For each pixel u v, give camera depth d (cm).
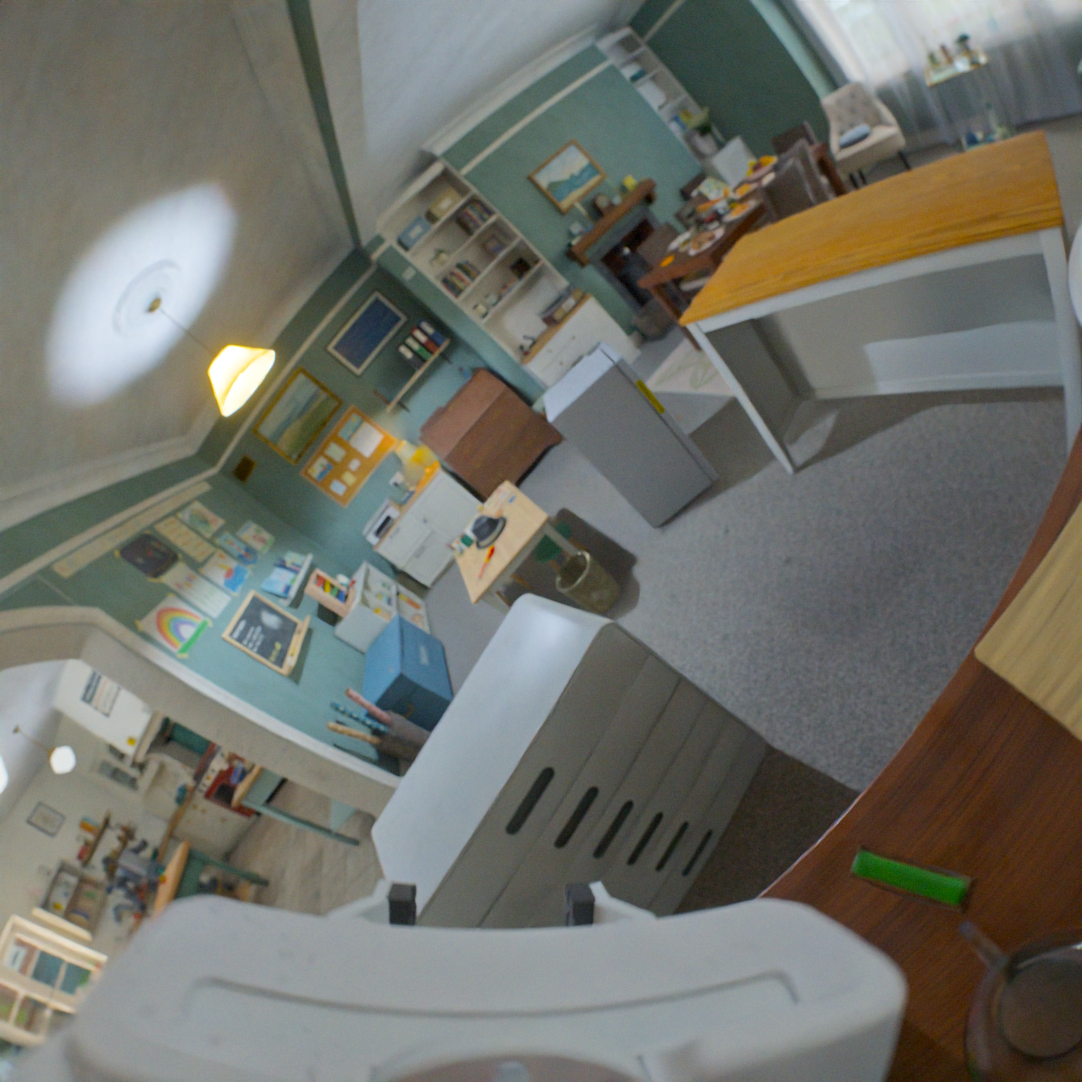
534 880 86.2
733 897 106.7
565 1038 5.6
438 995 7.7
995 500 112.2
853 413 183.0
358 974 7.9
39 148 58.5
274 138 156.2
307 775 216.1
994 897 23.6
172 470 313.3
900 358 134.1
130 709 373.4
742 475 218.4
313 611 334.2
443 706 281.5
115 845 380.0
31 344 108.3
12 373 106.2
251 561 316.3
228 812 436.2
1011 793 27.7
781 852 106.2
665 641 192.3
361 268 368.7
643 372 397.1
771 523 186.2
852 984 6.5
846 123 264.1
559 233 388.1
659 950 9.8
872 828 36.0
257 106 127.1
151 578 210.3
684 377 330.1
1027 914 20.5
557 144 354.7
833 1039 5.0
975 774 31.3
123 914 320.1
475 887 78.8
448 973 8.5
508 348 439.6
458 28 181.1
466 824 80.8
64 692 338.6
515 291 421.8
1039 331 86.8
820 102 281.8
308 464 411.1
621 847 98.8
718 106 361.3
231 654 223.1
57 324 116.6
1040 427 107.6
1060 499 36.4
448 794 90.7
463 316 389.3
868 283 95.9
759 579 174.1
